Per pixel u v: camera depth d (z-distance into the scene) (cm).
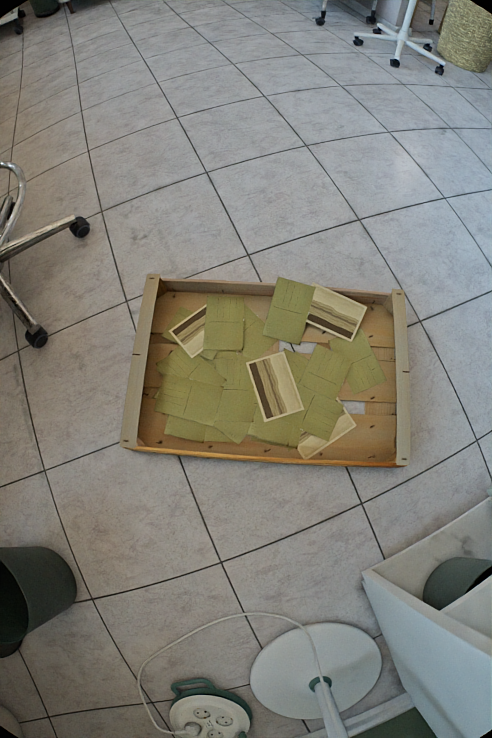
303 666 69.5
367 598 77.5
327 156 112.6
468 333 95.0
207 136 116.3
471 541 71.1
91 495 85.5
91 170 113.9
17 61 154.4
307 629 73.9
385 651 72.7
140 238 104.6
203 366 91.9
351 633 72.9
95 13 169.6
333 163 111.7
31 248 105.6
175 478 86.5
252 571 80.3
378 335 94.5
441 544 71.5
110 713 67.2
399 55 126.5
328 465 85.3
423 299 97.8
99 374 93.7
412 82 130.4
